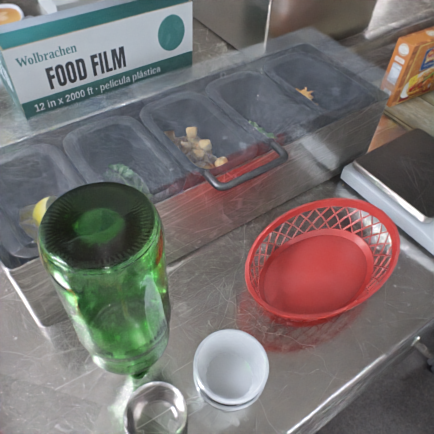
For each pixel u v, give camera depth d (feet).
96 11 2.310
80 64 2.291
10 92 2.402
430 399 4.405
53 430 1.510
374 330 1.801
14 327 1.749
